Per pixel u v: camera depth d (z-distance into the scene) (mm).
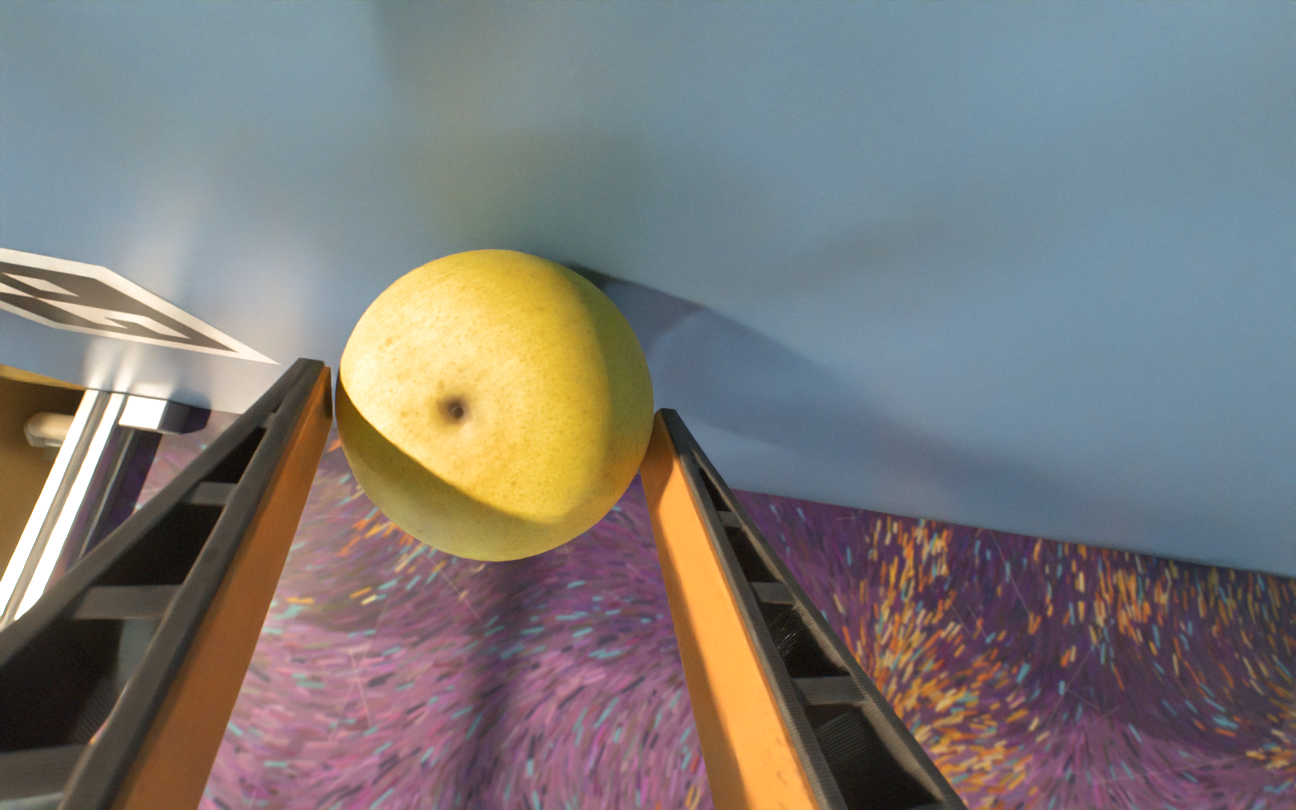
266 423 78
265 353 234
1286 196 72
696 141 74
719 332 138
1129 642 540
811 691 71
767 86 64
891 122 67
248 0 64
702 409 222
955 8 53
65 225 133
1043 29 55
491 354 83
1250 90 59
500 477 85
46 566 401
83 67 79
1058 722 511
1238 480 216
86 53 76
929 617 517
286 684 429
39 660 51
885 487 366
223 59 73
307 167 94
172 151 96
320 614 443
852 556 520
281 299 162
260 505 68
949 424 194
